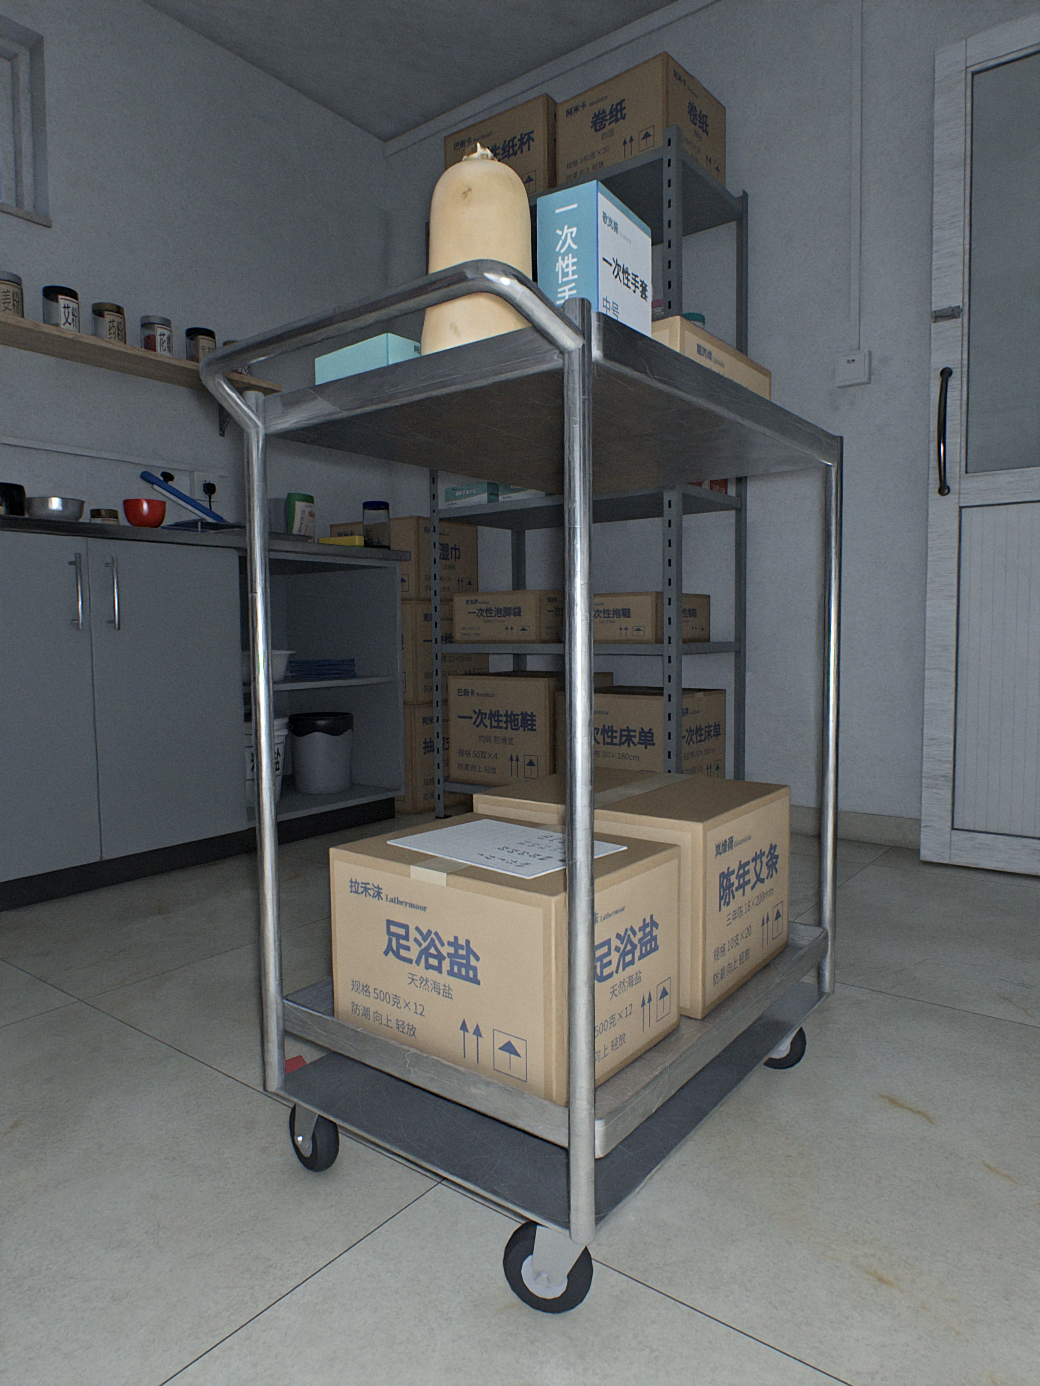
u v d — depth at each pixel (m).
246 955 1.632
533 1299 0.760
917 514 2.317
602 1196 0.752
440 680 2.780
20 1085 1.161
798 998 1.153
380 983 0.895
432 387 0.764
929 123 2.235
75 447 2.482
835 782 1.152
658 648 2.306
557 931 0.757
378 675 2.827
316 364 0.898
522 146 2.517
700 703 2.475
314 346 3.157
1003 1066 1.185
